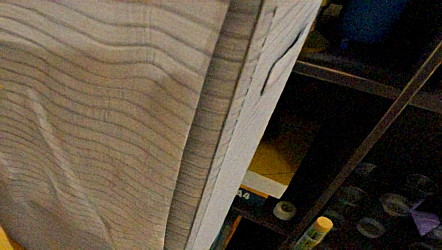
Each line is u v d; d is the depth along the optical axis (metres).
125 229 0.422
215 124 0.248
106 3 0.209
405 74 0.466
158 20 0.210
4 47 0.302
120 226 0.421
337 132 0.825
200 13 0.187
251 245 1.129
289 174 0.688
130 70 0.245
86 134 0.327
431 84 0.448
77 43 0.249
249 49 0.199
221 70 0.215
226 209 0.659
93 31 0.230
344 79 0.466
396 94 0.444
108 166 0.357
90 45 0.241
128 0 0.204
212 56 0.211
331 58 0.492
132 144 0.310
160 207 0.346
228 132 0.257
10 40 0.293
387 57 0.501
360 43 0.534
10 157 0.459
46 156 0.411
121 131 0.306
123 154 0.325
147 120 0.278
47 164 0.423
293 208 0.755
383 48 0.524
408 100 0.440
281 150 0.741
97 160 0.357
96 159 0.356
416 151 0.755
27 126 0.386
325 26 0.581
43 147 0.398
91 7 0.218
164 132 0.270
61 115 0.323
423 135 0.725
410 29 0.586
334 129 0.824
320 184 0.687
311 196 0.720
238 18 0.188
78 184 0.405
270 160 0.717
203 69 0.208
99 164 0.363
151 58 0.235
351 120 0.727
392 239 0.728
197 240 0.427
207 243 0.629
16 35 0.286
